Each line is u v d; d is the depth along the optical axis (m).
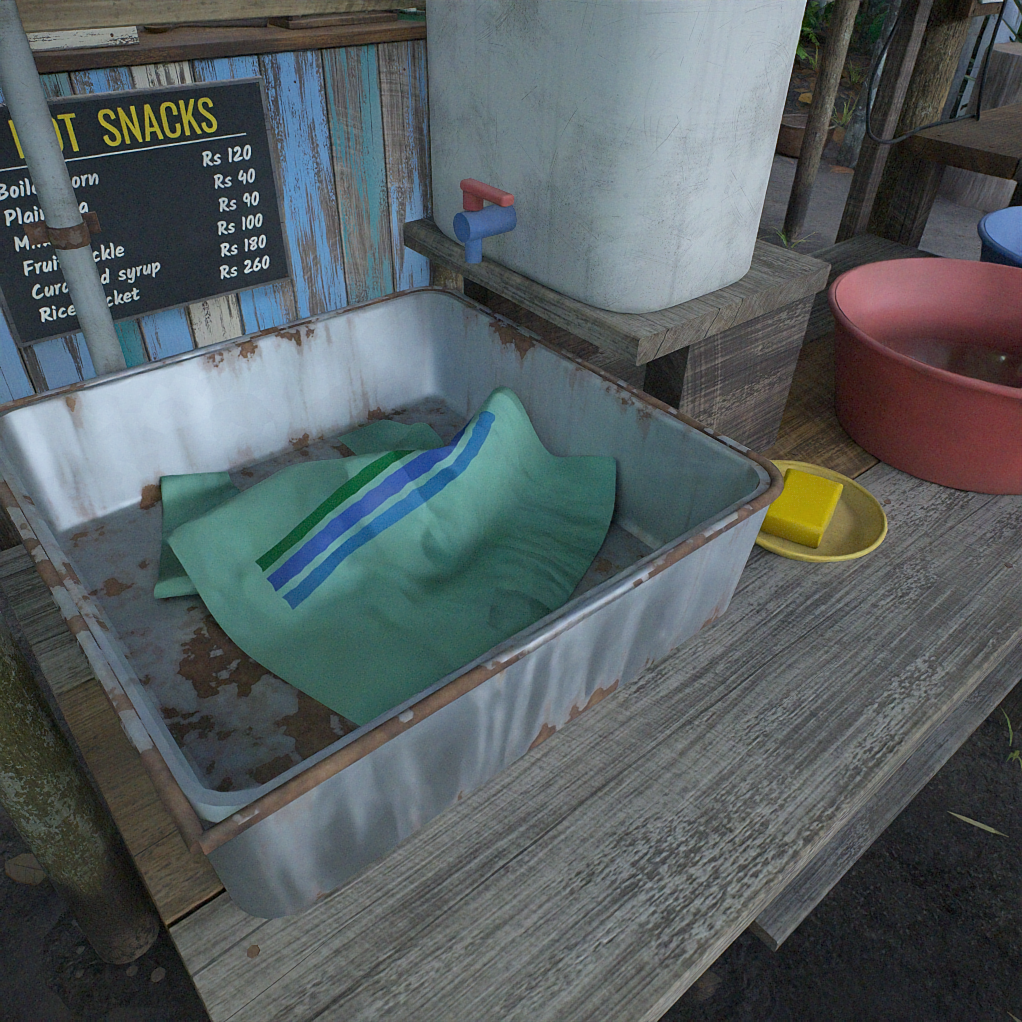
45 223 0.597
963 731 1.060
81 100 1.560
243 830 0.339
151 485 0.684
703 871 0.453
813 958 1.088
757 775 0.503
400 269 2.246
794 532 0.668
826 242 3.320
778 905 0.872
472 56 0.587
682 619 0.555
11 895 1.126
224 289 1.932
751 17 0.499
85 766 1.290
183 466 0.695
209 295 1.915
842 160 4.240
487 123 0.602
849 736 0.529
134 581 0.608
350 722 0.512
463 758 0.449
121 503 0.673
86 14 0.543
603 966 0.412
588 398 0.665
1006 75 3.458
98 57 1.550
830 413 0.856
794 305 0.689
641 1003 0.399
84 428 0.627
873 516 0.697
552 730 0.512
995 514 0.724
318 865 0.408
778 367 0.726
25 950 1.065
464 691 0.398
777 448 0.800
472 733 0.439
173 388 0.659
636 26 0.479
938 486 0.756
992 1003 1.049
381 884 0.443
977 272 0.874
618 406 0.641
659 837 0.469
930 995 1.055
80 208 1.650
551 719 0.501
